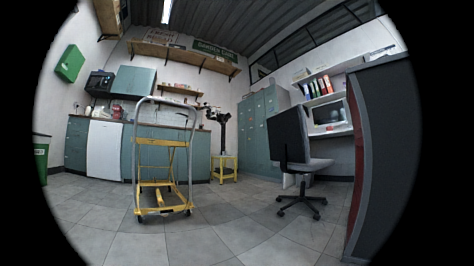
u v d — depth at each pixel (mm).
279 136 889
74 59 505
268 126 1034
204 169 1746
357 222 186
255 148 2287
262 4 1670
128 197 799
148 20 1813
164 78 2164
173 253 337
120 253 199
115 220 410
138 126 1339
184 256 334
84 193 474
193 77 2523
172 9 1705
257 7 1774
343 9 974
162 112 2067
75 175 651
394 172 122
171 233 500
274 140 952
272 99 2003
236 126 2927
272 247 403
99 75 1122
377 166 191
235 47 3227
